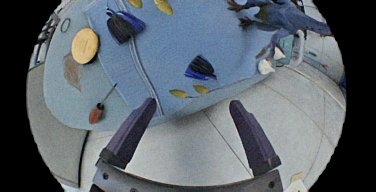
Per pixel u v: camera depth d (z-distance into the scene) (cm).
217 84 20.1
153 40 10.9
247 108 22.6
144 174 12.5
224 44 14.9
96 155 15.0
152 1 6.9
